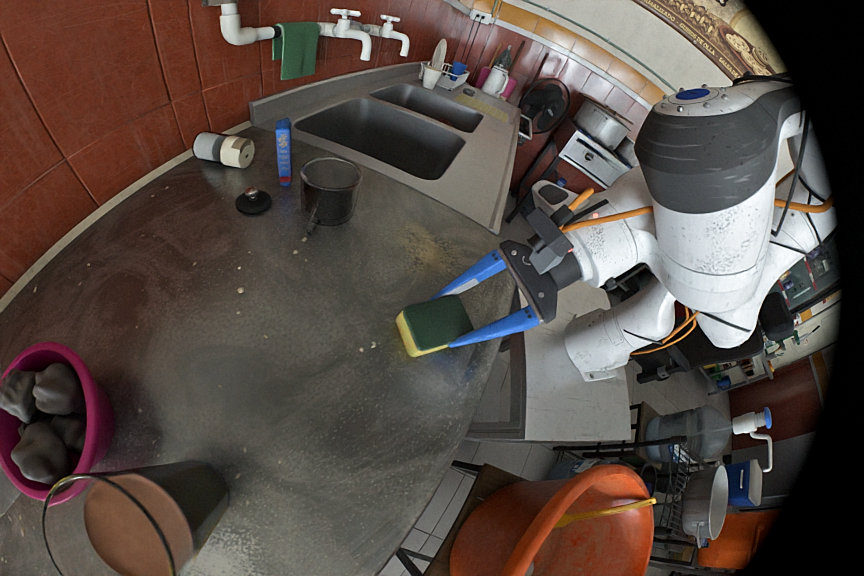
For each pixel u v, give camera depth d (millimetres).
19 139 175
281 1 339
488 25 1080
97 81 221
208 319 284
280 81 513
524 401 400
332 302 310
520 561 234
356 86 743
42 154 216
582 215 170
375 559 164
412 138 717
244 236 351
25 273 269
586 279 186
